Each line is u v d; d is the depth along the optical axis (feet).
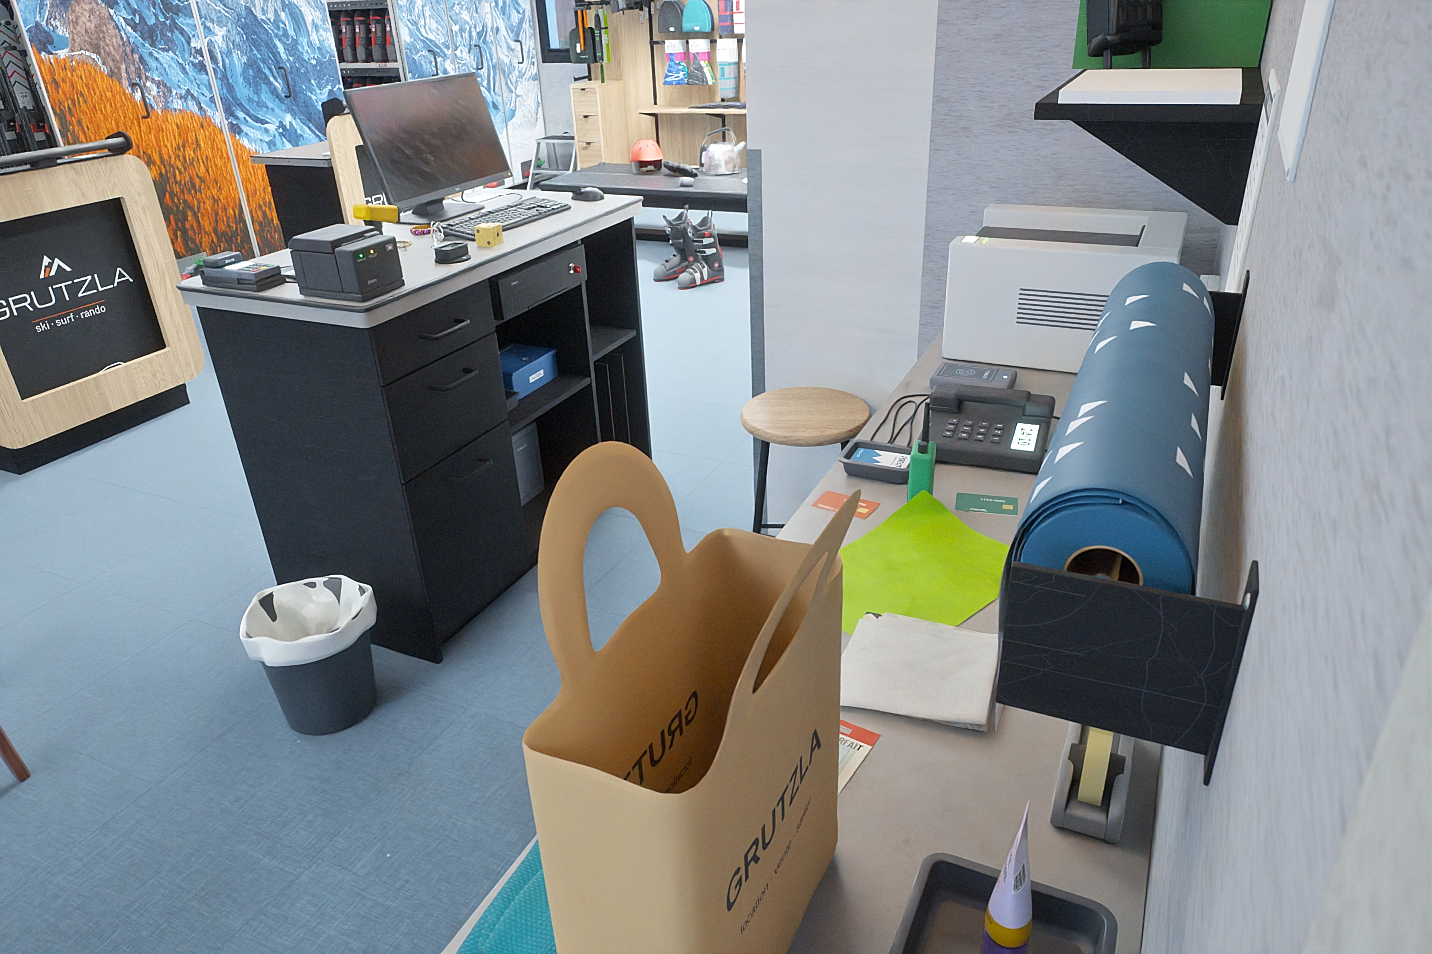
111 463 12.534
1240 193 4.322
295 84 20.482
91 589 9.806
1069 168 7.093
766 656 2.604
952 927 2.521
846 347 8.488
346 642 7.395
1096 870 2.672
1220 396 3.195
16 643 9.016
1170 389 2.155
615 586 9.434
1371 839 0.552
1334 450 1.107
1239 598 1.749
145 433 13.378
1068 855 2.721
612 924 1.917
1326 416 1.199
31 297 12.055
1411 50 1.087
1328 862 0.803
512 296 8.374
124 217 12.939
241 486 11.765
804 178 8.001
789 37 7.567
